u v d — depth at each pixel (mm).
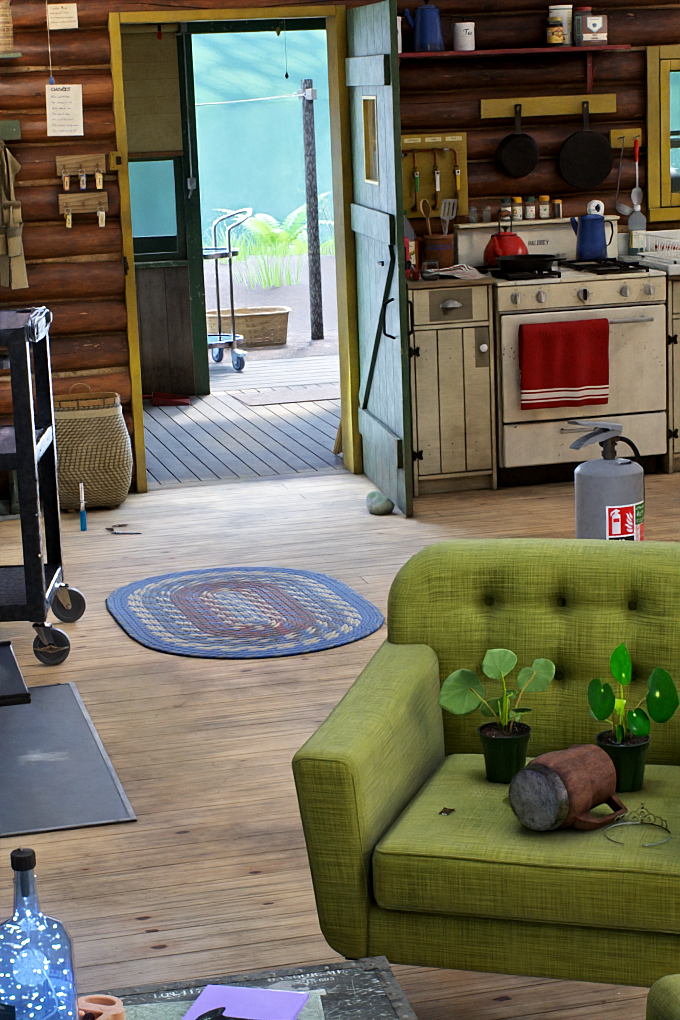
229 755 5506
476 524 8204
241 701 5982
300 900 4513
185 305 11790
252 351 13743
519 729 3849
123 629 6830
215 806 5121
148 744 5625
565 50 9002
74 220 8872
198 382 11893
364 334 9049
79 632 6814
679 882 3405
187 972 4170
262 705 5936
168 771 5397
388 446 8528
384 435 8603
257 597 7146
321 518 8433
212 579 7432
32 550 6345
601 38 9077
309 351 13626
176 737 5676
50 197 8788
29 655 6561
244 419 10990
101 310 8930
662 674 3788
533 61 9207
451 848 3538
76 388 8968
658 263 8958
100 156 8776
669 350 8942
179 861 4768
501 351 8713
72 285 8881
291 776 5320
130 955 4263
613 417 8889
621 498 6018
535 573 4015
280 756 5481
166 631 6753
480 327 8712
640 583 3956
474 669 4061
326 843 3592
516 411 8771
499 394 8785
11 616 6390
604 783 3601
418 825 3638
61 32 8704
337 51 8961
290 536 8123
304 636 6621
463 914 3539
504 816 3661
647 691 3955
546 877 3470
